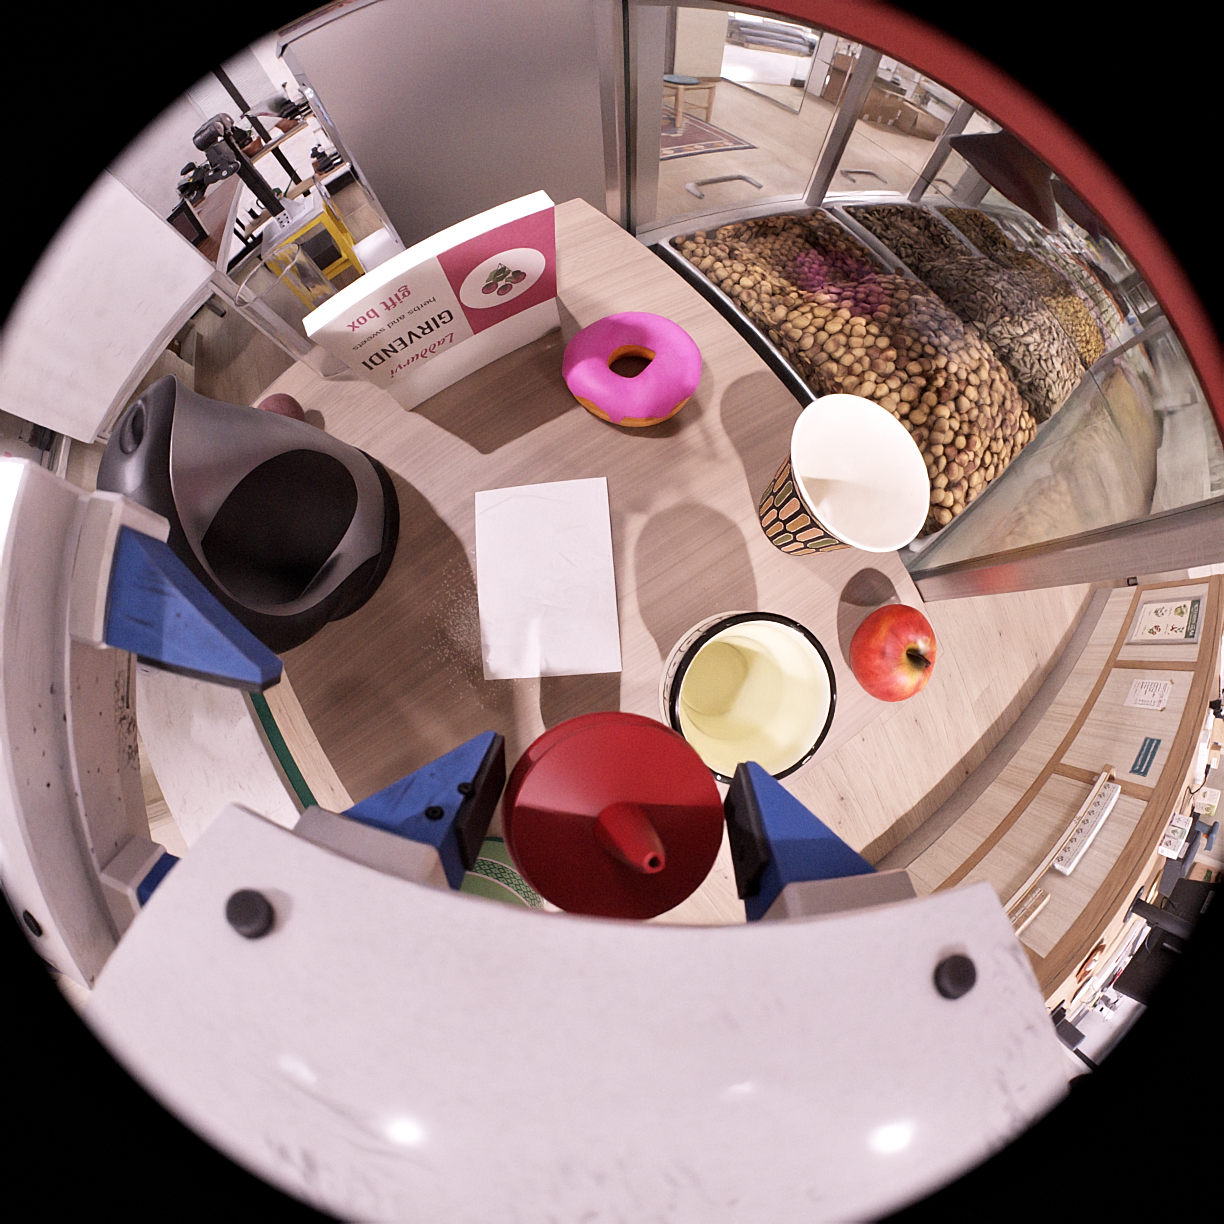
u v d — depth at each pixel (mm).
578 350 271
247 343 1335
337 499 225
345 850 52
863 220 344
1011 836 742
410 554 305
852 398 191
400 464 310
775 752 196
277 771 367
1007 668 1135
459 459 308
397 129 304
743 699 272
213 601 59
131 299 315
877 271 338
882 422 195
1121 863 291
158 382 99
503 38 177
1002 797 903
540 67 274
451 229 154
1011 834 748
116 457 85
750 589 295
